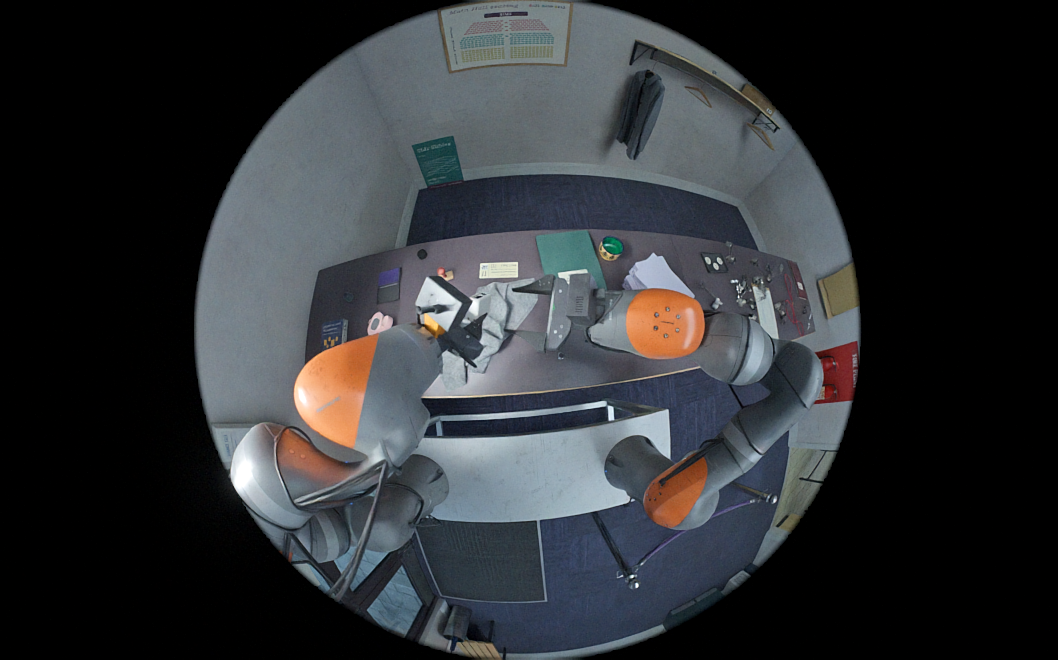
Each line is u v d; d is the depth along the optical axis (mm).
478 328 395
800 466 1184
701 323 294
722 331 305
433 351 284
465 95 1091
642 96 882
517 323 750
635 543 1237
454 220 1909
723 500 1271
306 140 472
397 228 1697
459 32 493
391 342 240
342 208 952
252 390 386
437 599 989
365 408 175
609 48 642
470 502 694
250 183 256
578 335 747
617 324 338
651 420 770
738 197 1963
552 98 1190
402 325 280
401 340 251
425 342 277
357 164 982
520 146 1704
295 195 557
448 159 1712
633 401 1551
